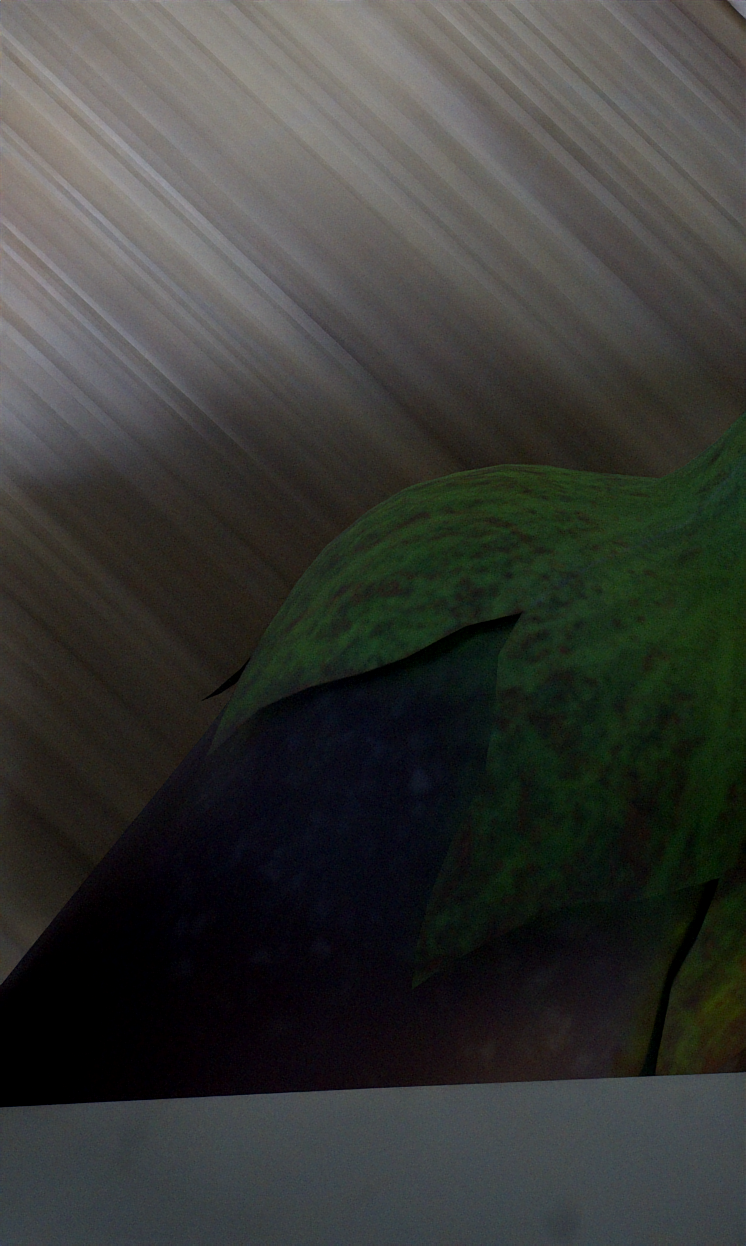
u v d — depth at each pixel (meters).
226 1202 0.071
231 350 0.166
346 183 0.166
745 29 0.166
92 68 0.165
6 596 0.166
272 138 0.165
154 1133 0.077
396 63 0.165
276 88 0.165
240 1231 0.069
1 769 0.167
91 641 0.166
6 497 0.166
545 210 0.166
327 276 0.166
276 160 0.165
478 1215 0.070
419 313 0.166
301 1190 0.072
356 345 0.166
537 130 0.166
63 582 0.166
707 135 0.166
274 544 0.167
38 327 0.165
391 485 0.167
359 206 0.166
